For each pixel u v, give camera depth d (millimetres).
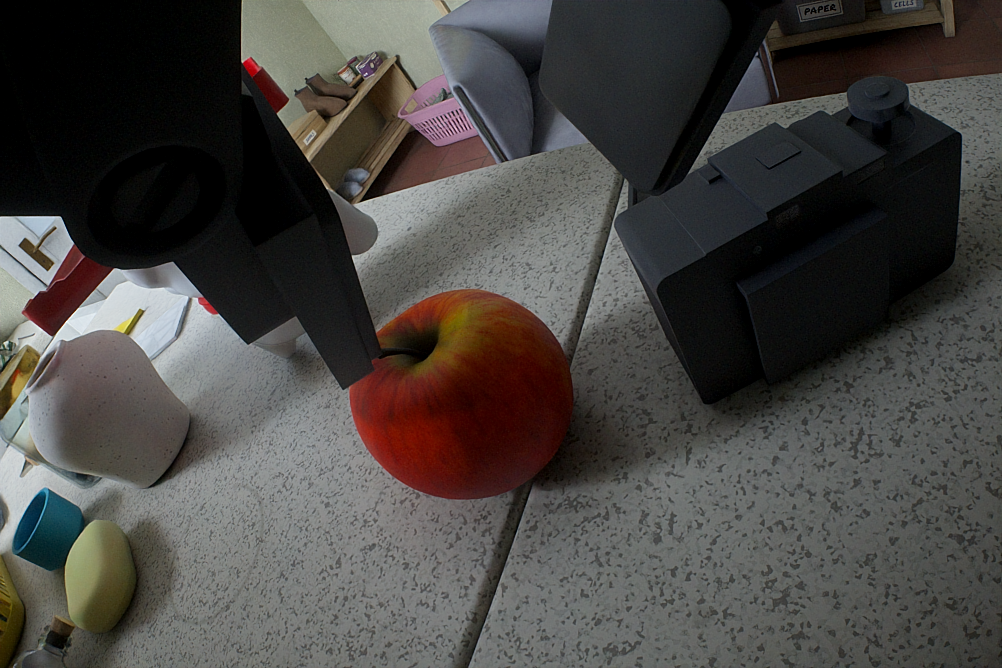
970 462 116
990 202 152
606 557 160
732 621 129
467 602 174
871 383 146
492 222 311
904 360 144
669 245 141
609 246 248
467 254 304
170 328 495
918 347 143
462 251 309
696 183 149
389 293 322
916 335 145
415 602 184
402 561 199
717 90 65
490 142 1175
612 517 168
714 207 140
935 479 119
